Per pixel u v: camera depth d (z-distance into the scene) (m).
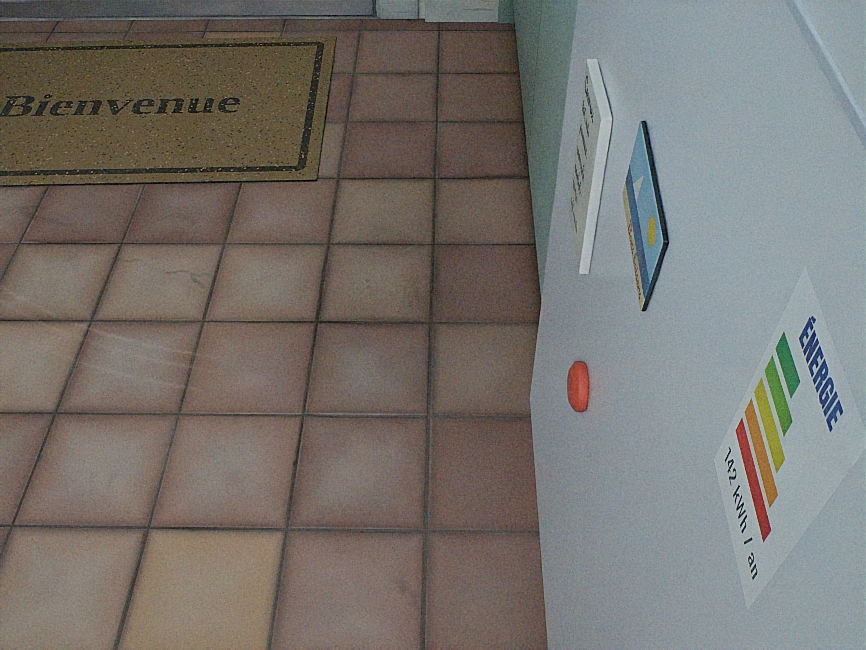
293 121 1.483
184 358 1.129
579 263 0.570
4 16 1.739
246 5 1.715
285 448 1.031
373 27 1.712
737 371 0.276
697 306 0.322
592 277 0.562
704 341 0.313
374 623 0.883
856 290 0.195
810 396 0.219
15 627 0.883
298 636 0.874
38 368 1.120
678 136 0.350
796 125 0.230
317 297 1.202
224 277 1.231
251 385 1.097
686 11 0.338
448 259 1.252
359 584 0.912
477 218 1.313
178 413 1.068
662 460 0.374
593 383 0.556
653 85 0.394
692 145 0.329
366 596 0.903
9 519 0.969
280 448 1.031
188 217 1.322
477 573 0.919
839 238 0.204
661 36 0.379
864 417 0.191
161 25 1.729
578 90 0.628
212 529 0.958
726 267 0.288
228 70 1.598
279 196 1.354
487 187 1.364
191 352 1.136
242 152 1.424
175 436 1.044
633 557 0.432
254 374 1.109
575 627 0.629
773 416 0.244
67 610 0.895
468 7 1.700
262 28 1.715
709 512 0.305
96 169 1.397
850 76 0.198
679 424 0.346
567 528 0.675
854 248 0.196
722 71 0.293
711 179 0.305
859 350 0.193
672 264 0.359
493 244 1.273
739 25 0.275
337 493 0.988
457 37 1.682
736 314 0.278
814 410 0.217
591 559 0.560
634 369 0.432
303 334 1.155
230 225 1.308
